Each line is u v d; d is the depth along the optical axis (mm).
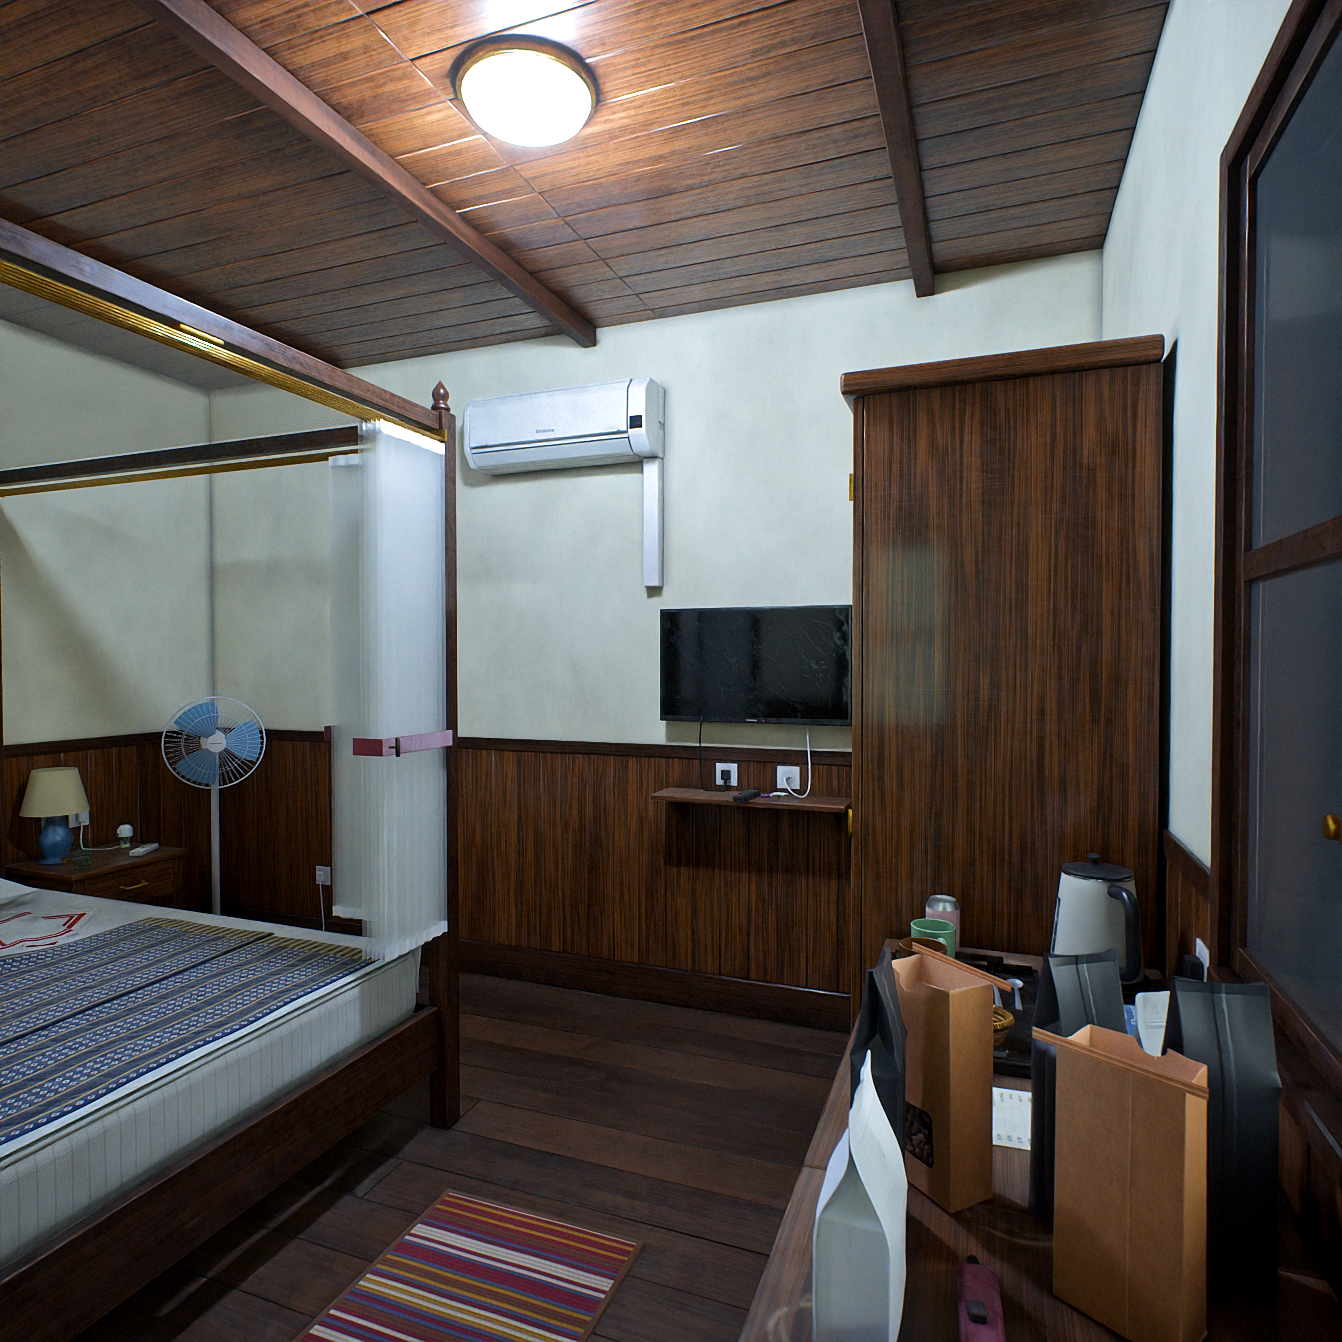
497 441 3340
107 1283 1522
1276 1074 806
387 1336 1689
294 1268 1886
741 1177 2215
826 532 3072
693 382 3247
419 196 2337
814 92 1976
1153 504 1655
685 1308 1768
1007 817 1764
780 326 3119
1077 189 2386
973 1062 932
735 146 2189
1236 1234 807
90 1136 1541
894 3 1686
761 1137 2400
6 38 1801
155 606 3907
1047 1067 894
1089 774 1706
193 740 3805
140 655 3839
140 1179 1637
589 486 3418
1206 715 1384
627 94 1982
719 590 3225
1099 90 1970
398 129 2112
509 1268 1877
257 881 4108
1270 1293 803
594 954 3445
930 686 1815
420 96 1988
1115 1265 754
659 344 3295
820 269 2873
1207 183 1401
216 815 3843
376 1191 2160
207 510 4163
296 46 1826
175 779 4003
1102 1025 894
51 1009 1982
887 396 1836
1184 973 1373
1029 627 1741
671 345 3277
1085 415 1696
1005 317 2839
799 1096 2624
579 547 3439
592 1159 2295
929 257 2676
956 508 1788
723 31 1783
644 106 2025
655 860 3339
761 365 3148
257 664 4086
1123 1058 748
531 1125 2463
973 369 1747
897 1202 744
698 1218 2053
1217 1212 809
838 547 3057
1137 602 1669
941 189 2385
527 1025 3136
